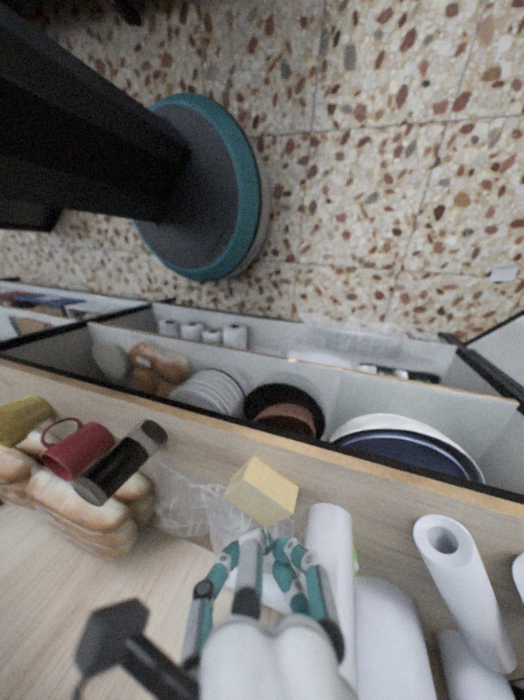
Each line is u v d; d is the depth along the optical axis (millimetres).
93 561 608
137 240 1242
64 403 507
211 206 803
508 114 665
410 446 594
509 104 656
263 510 364
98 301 1280
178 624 515
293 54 745
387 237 888
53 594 548
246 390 734
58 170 526
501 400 531
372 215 871
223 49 792
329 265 998
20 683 437
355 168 825
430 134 731
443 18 626
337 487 347
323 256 989
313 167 862
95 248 1356
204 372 702
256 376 730
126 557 619
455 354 826
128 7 775
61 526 499
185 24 793
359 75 721
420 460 590
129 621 106
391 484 310
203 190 787
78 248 1397
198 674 122
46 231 1381
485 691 360
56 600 540
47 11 901
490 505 281
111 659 99
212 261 895
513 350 764
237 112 858
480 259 831
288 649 112
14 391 563
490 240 799
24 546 630
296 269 1049
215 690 101
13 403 492
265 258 1071
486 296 875
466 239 818
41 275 1613
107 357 885
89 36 895
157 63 867
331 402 684
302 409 631
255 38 756
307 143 835
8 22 358
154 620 519
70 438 453
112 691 435
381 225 877
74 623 509
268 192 878
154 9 801
